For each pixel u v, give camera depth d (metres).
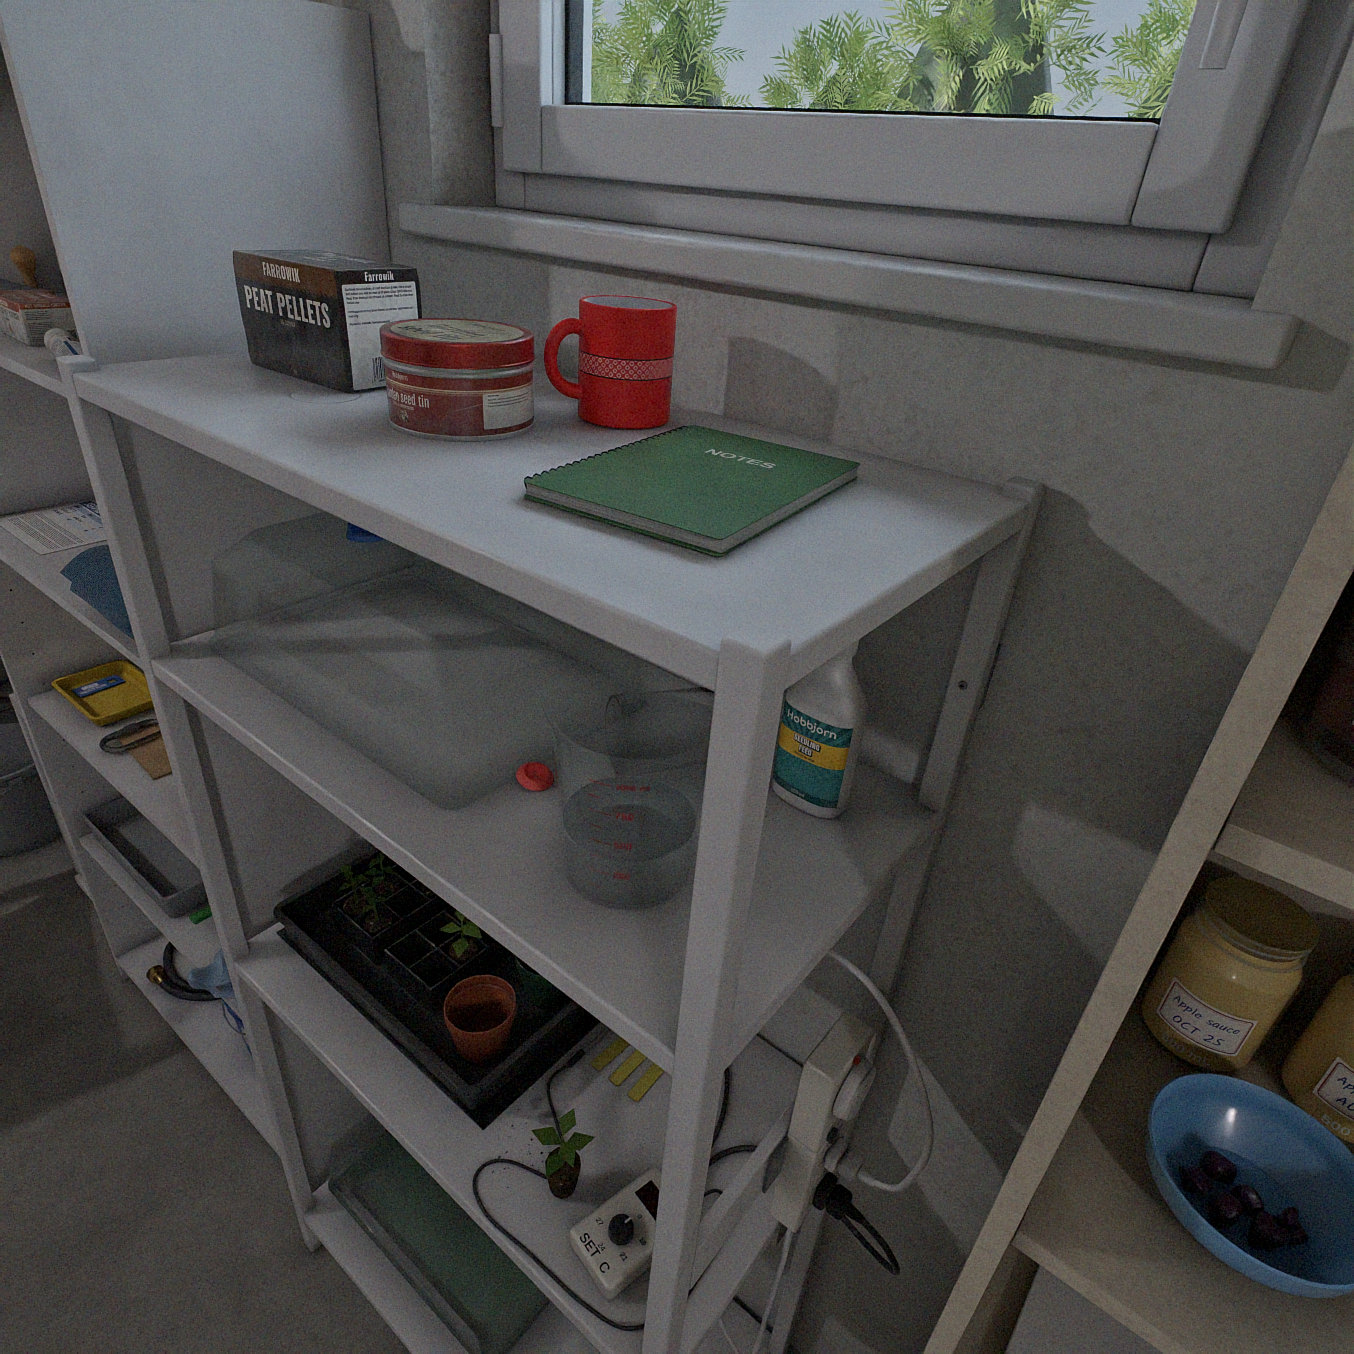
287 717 0.831
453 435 0.656
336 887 1.215
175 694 0.940
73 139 0.750
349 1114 1.556
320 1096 1.475
